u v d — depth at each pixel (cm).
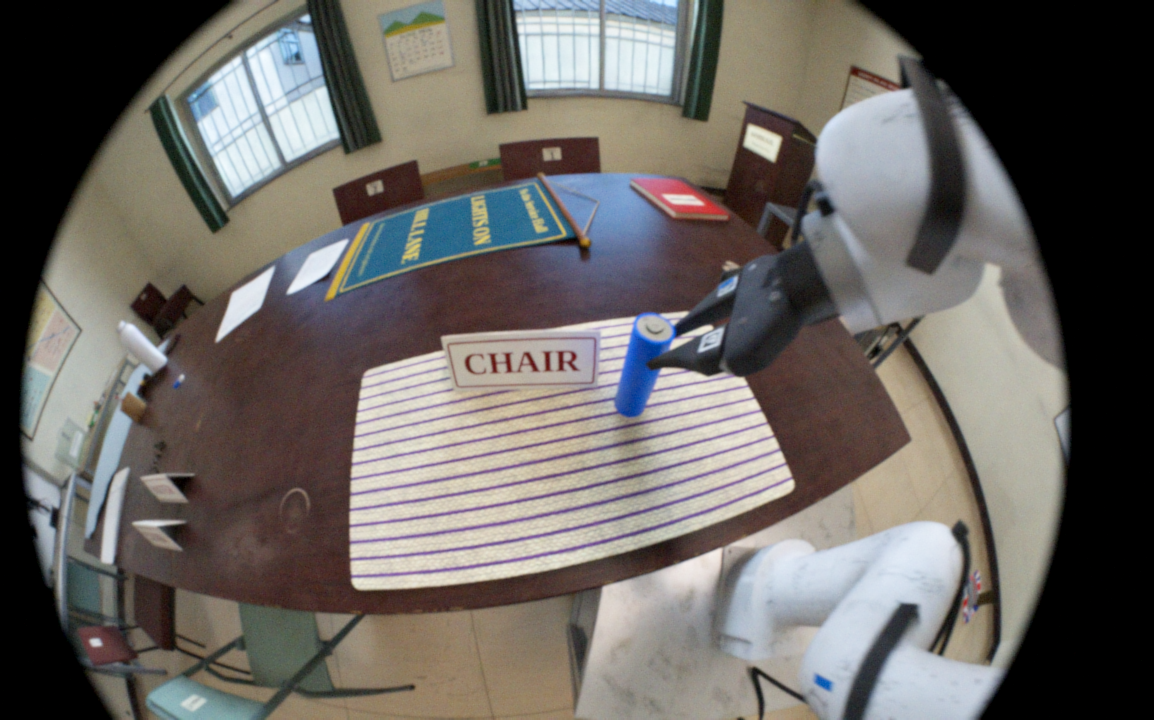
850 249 8.6
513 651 83.3
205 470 36.3
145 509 31.3
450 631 86.7
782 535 34.1
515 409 38.4
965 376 82.0
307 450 37.5
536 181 76.5
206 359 53.1
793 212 64.5
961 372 85.6
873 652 6.1
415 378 41.7
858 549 15.3
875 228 5.8
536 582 29.1
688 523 30.5
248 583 27.5
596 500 32.5
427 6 66.0
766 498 30.9
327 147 146.5
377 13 58.5
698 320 24.5
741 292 18.2
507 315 47.3
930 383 119.7
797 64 87.3
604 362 41.3
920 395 118.7
